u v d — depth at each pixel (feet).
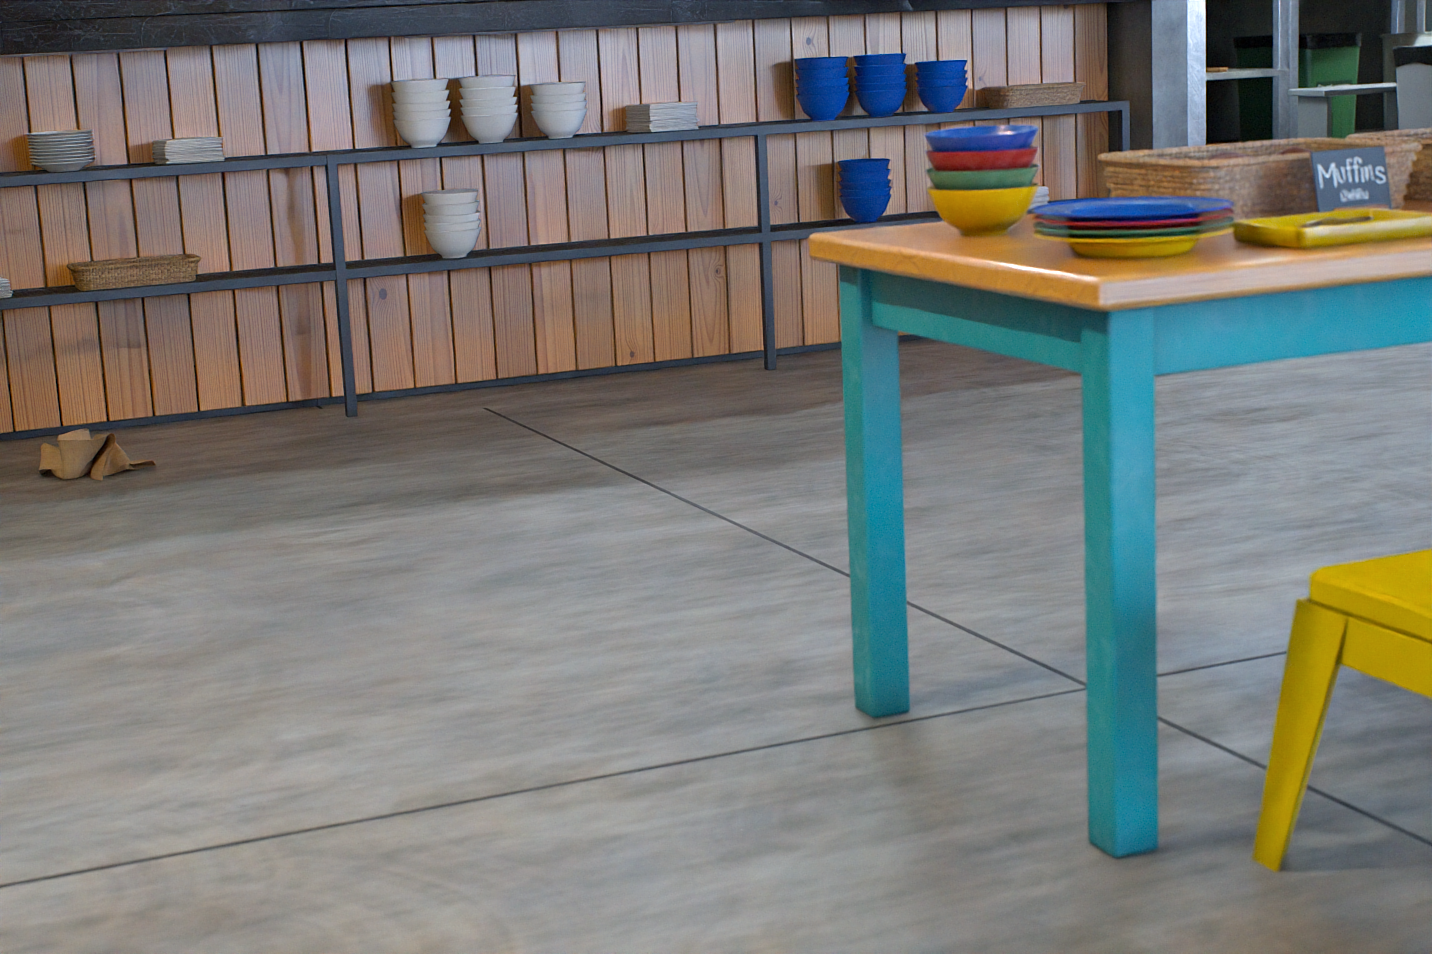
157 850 7.354
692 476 13.018
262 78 15.546
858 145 17.425
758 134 16.480
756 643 9.460
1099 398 6.634
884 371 8.130
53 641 10.038
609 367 17.011
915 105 17.559
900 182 17.618
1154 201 7.236
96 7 14.433
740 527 11.645
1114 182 8.145
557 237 16.584
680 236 16.740
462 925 6.613
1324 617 6.498
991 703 8.487
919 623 9.648
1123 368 6.584
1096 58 18.127
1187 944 6.236
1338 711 8.196
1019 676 8.813
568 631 9.791
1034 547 10.908
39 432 15.439
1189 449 13.107
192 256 15.318
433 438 14.652
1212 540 10.877
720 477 12.950
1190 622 9.462
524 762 8.063
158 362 15.590
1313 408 14.216
